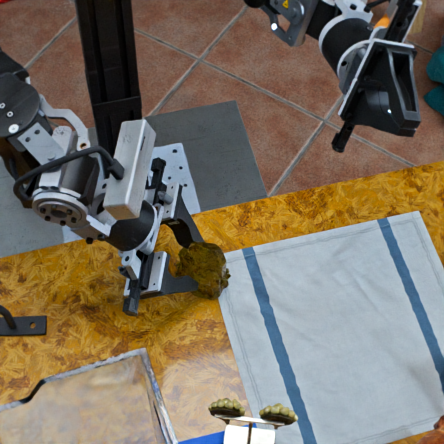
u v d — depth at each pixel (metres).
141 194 0.767
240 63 2.157
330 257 0.992
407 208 1.027
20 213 1.381
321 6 0.849
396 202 1.031
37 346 0.930
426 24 2.249
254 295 0.966
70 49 2.164
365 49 0.787
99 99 1.061
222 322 0.951
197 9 2.241
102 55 0.994
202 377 0.921
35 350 0.928
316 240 1.002
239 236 1.001
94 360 0.925
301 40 0.877
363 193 1.035
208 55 2.166
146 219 0.853
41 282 0.966
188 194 1.396
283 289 0.971
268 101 2.103
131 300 0.854
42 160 0.770
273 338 0.943
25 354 0.925
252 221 1.011
